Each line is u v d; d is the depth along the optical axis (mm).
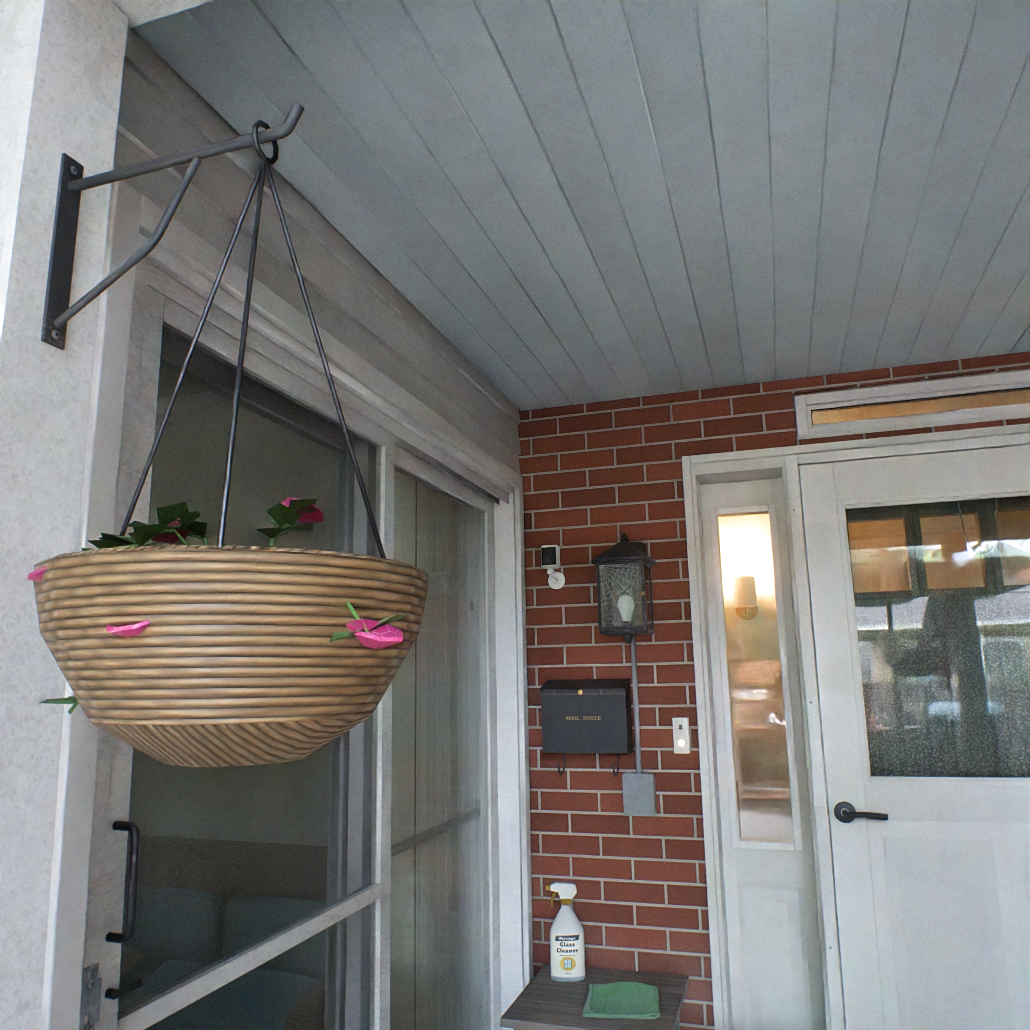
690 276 2000
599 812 2657
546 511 2904
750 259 1921
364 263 1891
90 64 805
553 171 1574
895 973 2296
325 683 534
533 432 2975
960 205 1703
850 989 2317
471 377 2526
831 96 1372
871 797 2393
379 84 1328
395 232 1777
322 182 1591
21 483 695
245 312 598
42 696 698
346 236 1789
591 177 1592
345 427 707
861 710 2444
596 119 1423
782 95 1368
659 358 2522
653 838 2590
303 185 1599
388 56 1267
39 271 729
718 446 2756
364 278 1876
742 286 2056
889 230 1799
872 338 2392
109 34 833
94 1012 1003
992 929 2240
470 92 1351
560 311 2182
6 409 687
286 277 1575
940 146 1507
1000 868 2265
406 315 2089
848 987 2320
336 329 1743
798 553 2581
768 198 1671
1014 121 1437
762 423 2724
